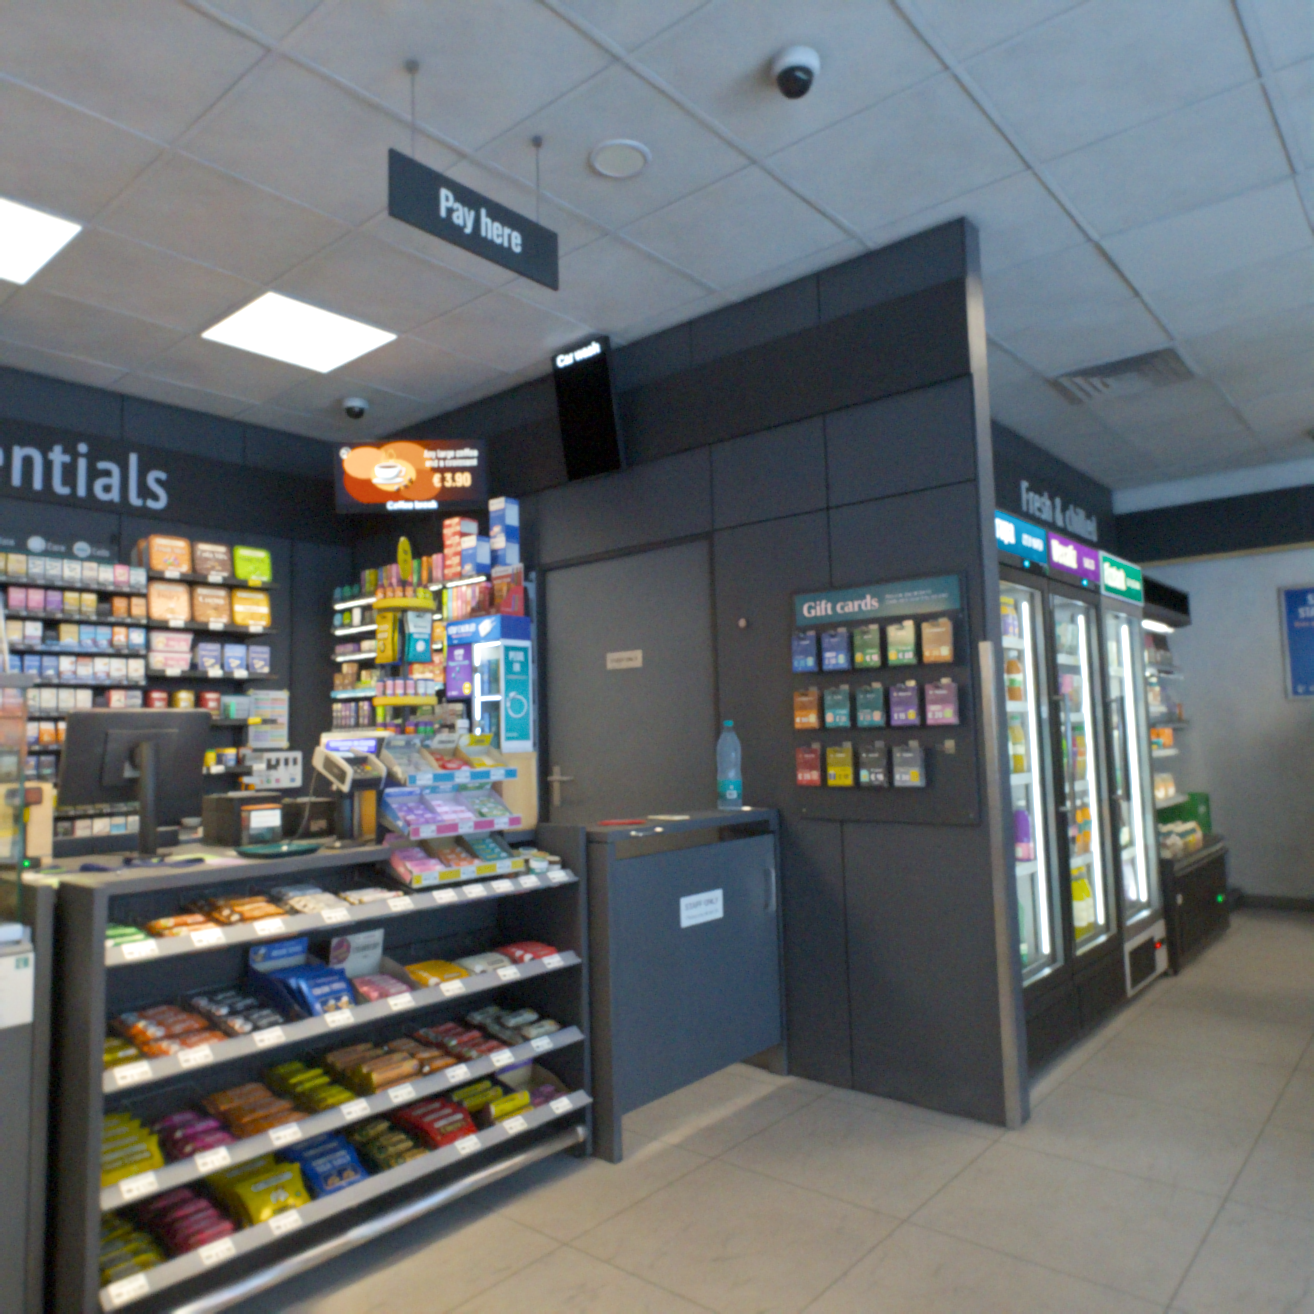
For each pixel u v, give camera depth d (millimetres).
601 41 2365
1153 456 6209
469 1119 2623
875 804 3303
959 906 3113
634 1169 2764
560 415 4251
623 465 4061
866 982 3311
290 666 5167
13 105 2546
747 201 3101
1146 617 5177
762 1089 3357
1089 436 5739
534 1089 2911
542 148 2793
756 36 2367
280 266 3440
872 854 3320
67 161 2794
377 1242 2399
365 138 2725
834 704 3358
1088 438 5778
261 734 5015
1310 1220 2383
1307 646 6251
